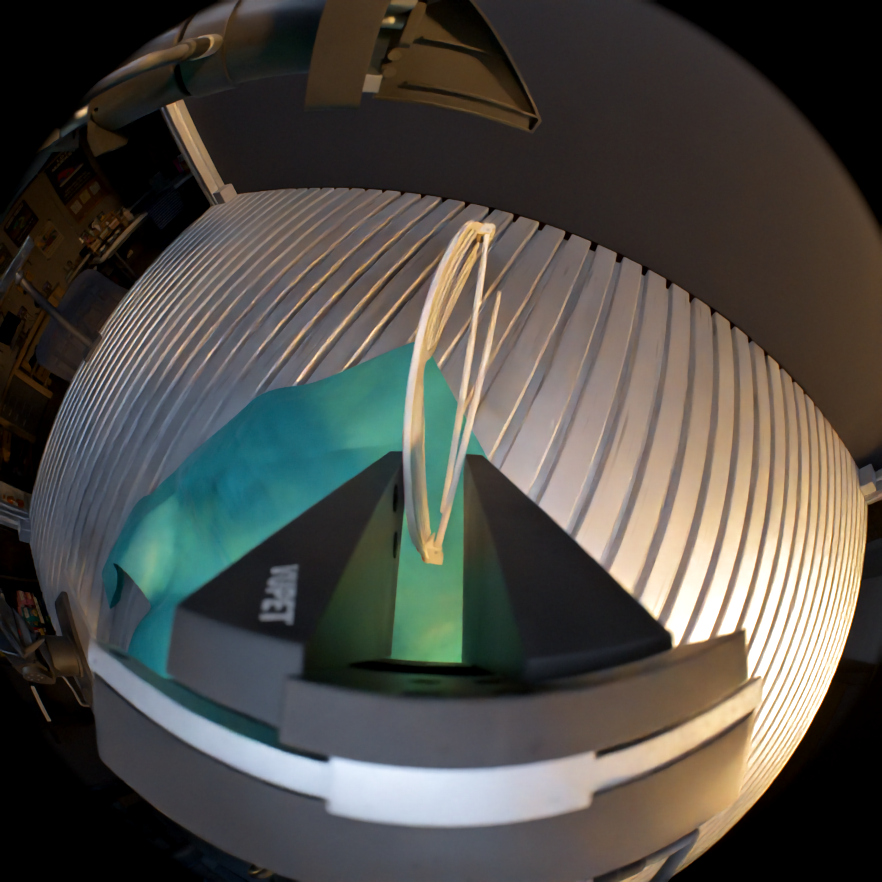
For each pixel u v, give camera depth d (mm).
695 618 156
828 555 132
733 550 166
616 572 176
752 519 171
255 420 203
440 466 199
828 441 176
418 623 152
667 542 178
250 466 188
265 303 281
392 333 250
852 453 155
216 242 360
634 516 187
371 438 200
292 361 249
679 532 179
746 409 204
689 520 181
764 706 94
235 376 251
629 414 212
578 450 206
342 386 225
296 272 293
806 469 173
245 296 290
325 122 249
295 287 284
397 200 332
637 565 176
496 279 265
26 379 1189
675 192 168
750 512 175
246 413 211
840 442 170
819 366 160
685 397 226
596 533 186
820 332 134
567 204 258
